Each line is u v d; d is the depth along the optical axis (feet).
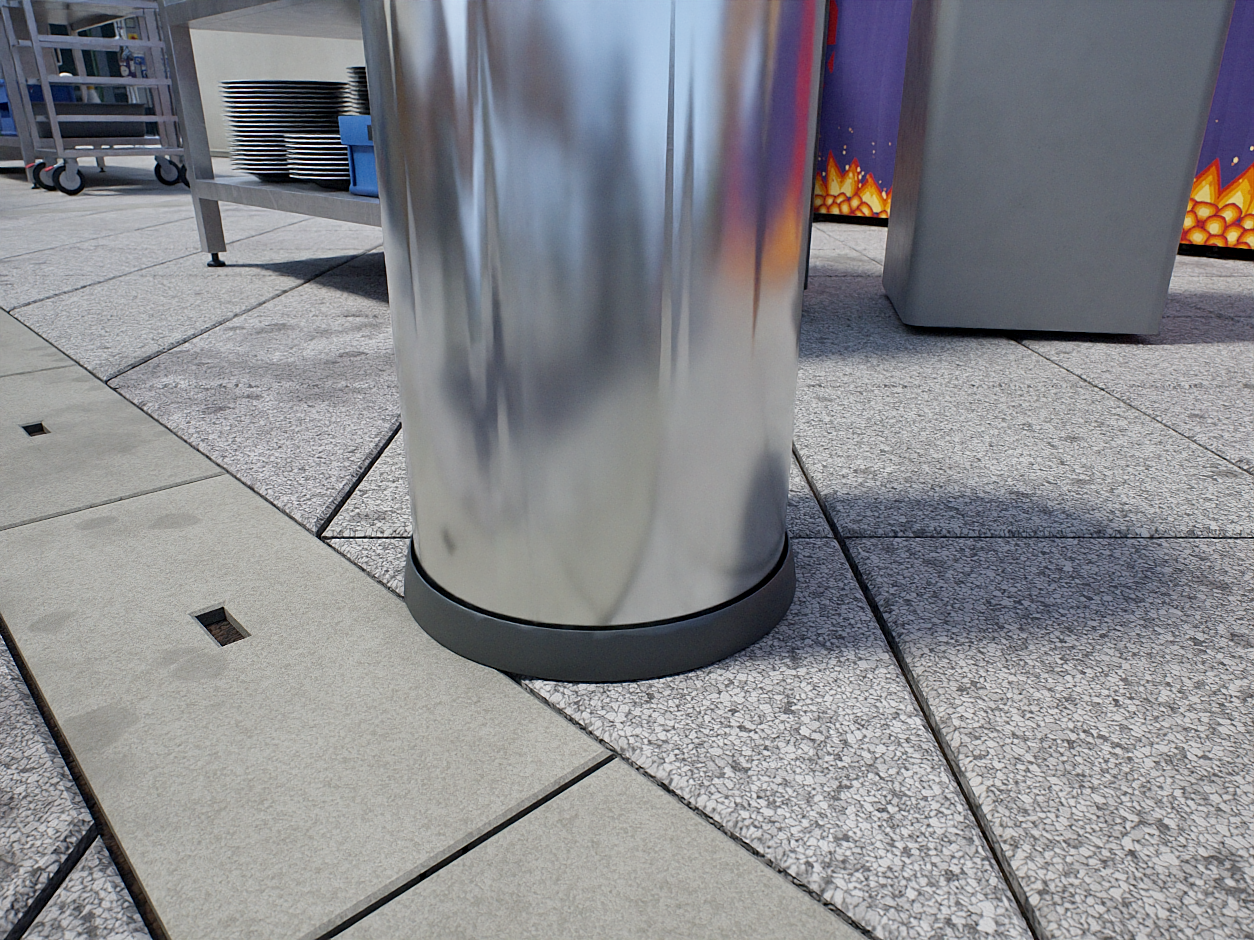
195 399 3.225
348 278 5.738
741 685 1.586
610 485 1.478
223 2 4.876
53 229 8.324
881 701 1.541
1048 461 2.632
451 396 1.501
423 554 1.745
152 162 22.321
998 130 3.780
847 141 8.470
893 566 2.007
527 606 1.586
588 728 1.491
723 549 1.607
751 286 1.449
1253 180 6.240
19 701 1.541
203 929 1.104
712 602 1.635
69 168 12.044
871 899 1.148
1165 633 1.746
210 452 2.721
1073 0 3.559
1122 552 2.073
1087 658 1.664
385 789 1.336
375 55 1.403
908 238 4.198
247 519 2.244
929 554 2.063
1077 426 2.934
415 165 1.388
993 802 1.312
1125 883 1.172
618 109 1.258
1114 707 1.525
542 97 1.255
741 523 1.618
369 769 1.377
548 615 1.581
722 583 1.635
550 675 1.592
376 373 3.565
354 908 1.137
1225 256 6.599
